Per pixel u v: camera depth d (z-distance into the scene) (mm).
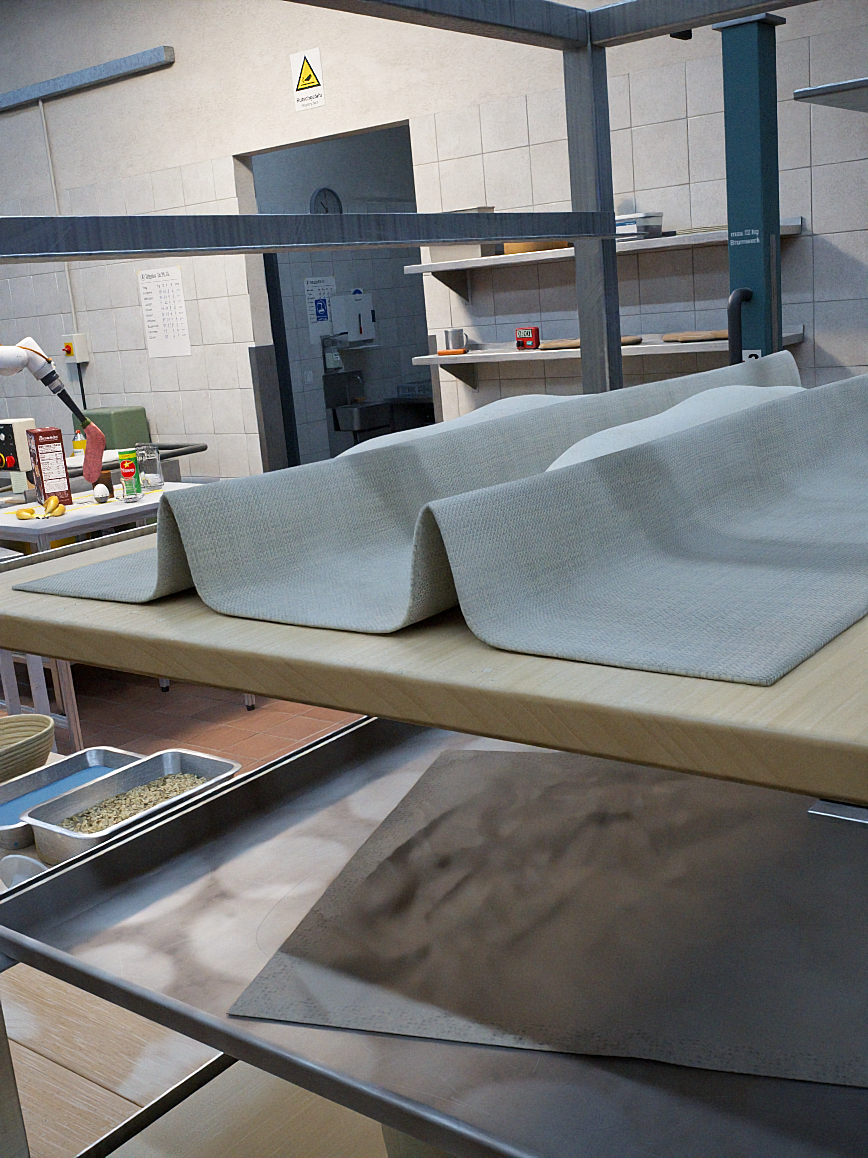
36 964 515
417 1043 444
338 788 685
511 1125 396
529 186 4365
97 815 1587
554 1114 400
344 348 8220
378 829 624
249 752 4450
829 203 3746
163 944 531
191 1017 443
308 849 611
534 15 838
